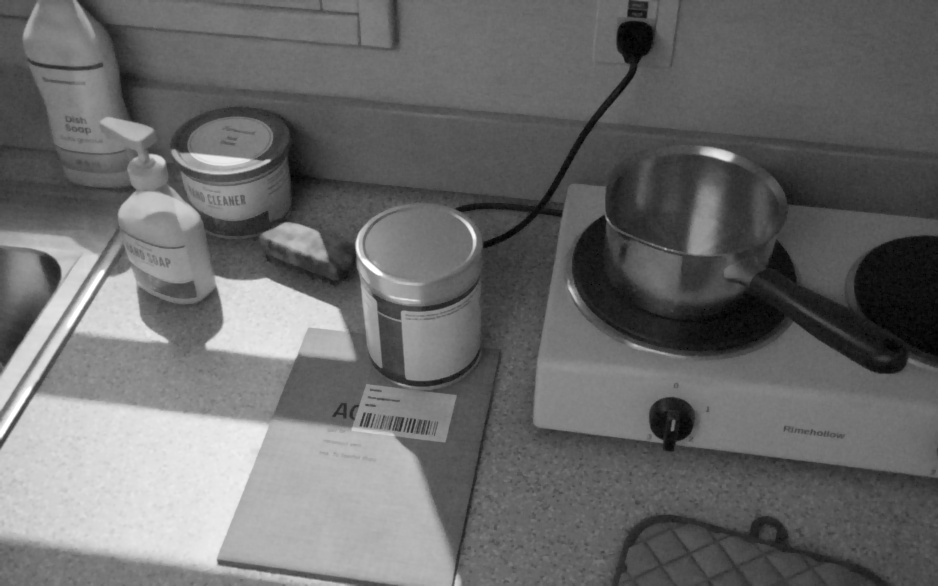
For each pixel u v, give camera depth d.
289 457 0.836
